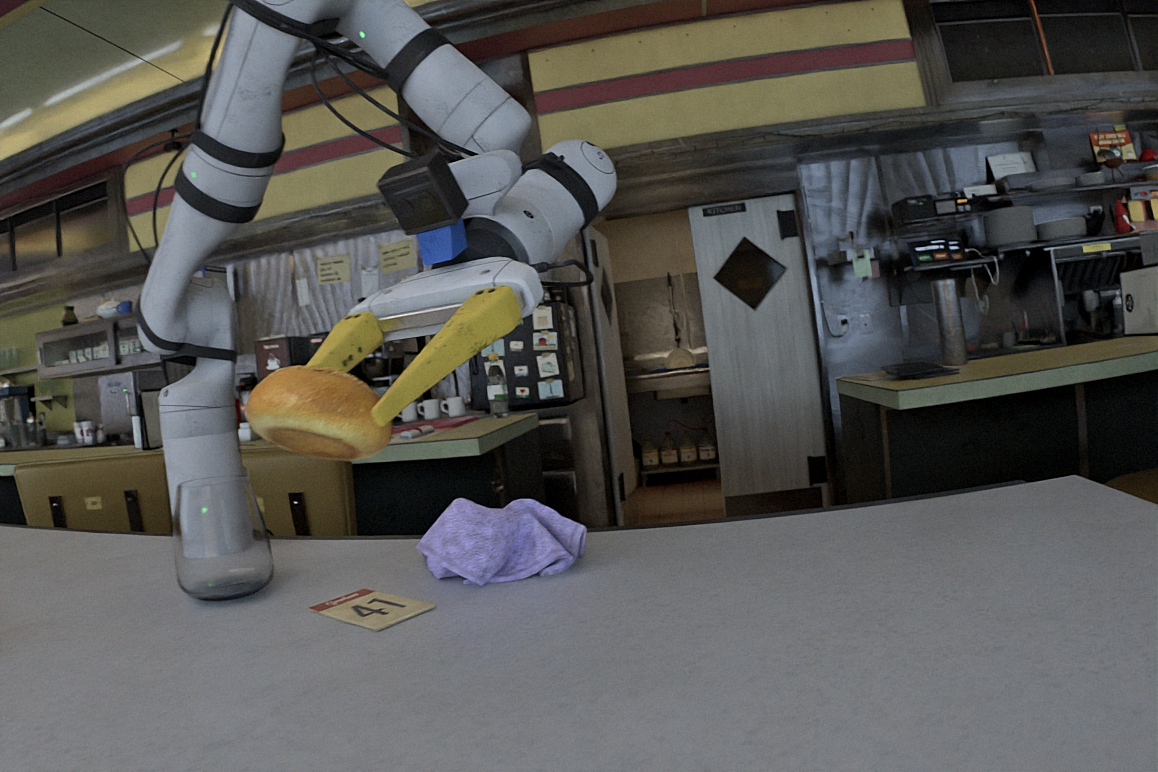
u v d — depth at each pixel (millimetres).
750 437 3543
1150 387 1408
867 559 465
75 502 1477
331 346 399
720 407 3590
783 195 3518
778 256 3522
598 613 454
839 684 293
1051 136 2908
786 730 263
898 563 442
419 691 358
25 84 3037
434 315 412
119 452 2357
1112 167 2676
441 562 550
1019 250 2707
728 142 3117
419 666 394
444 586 559
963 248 2972
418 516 1955
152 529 1514
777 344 3516
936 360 2799
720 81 3123
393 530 1975
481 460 1908
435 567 571
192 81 3155
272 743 302
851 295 3374
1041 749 193
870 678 291
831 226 3407
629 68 3231
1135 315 1729
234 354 769
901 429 1612
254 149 621
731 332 3583
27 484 1453
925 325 3262
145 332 724
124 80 3267
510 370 3279
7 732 292
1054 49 2646
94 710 331
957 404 1572
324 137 3668
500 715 321
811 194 3437
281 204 3761
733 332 3580
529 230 471
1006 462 1529
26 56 2781
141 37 2895
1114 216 2609
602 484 3705
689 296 6162
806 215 3443
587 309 3736
